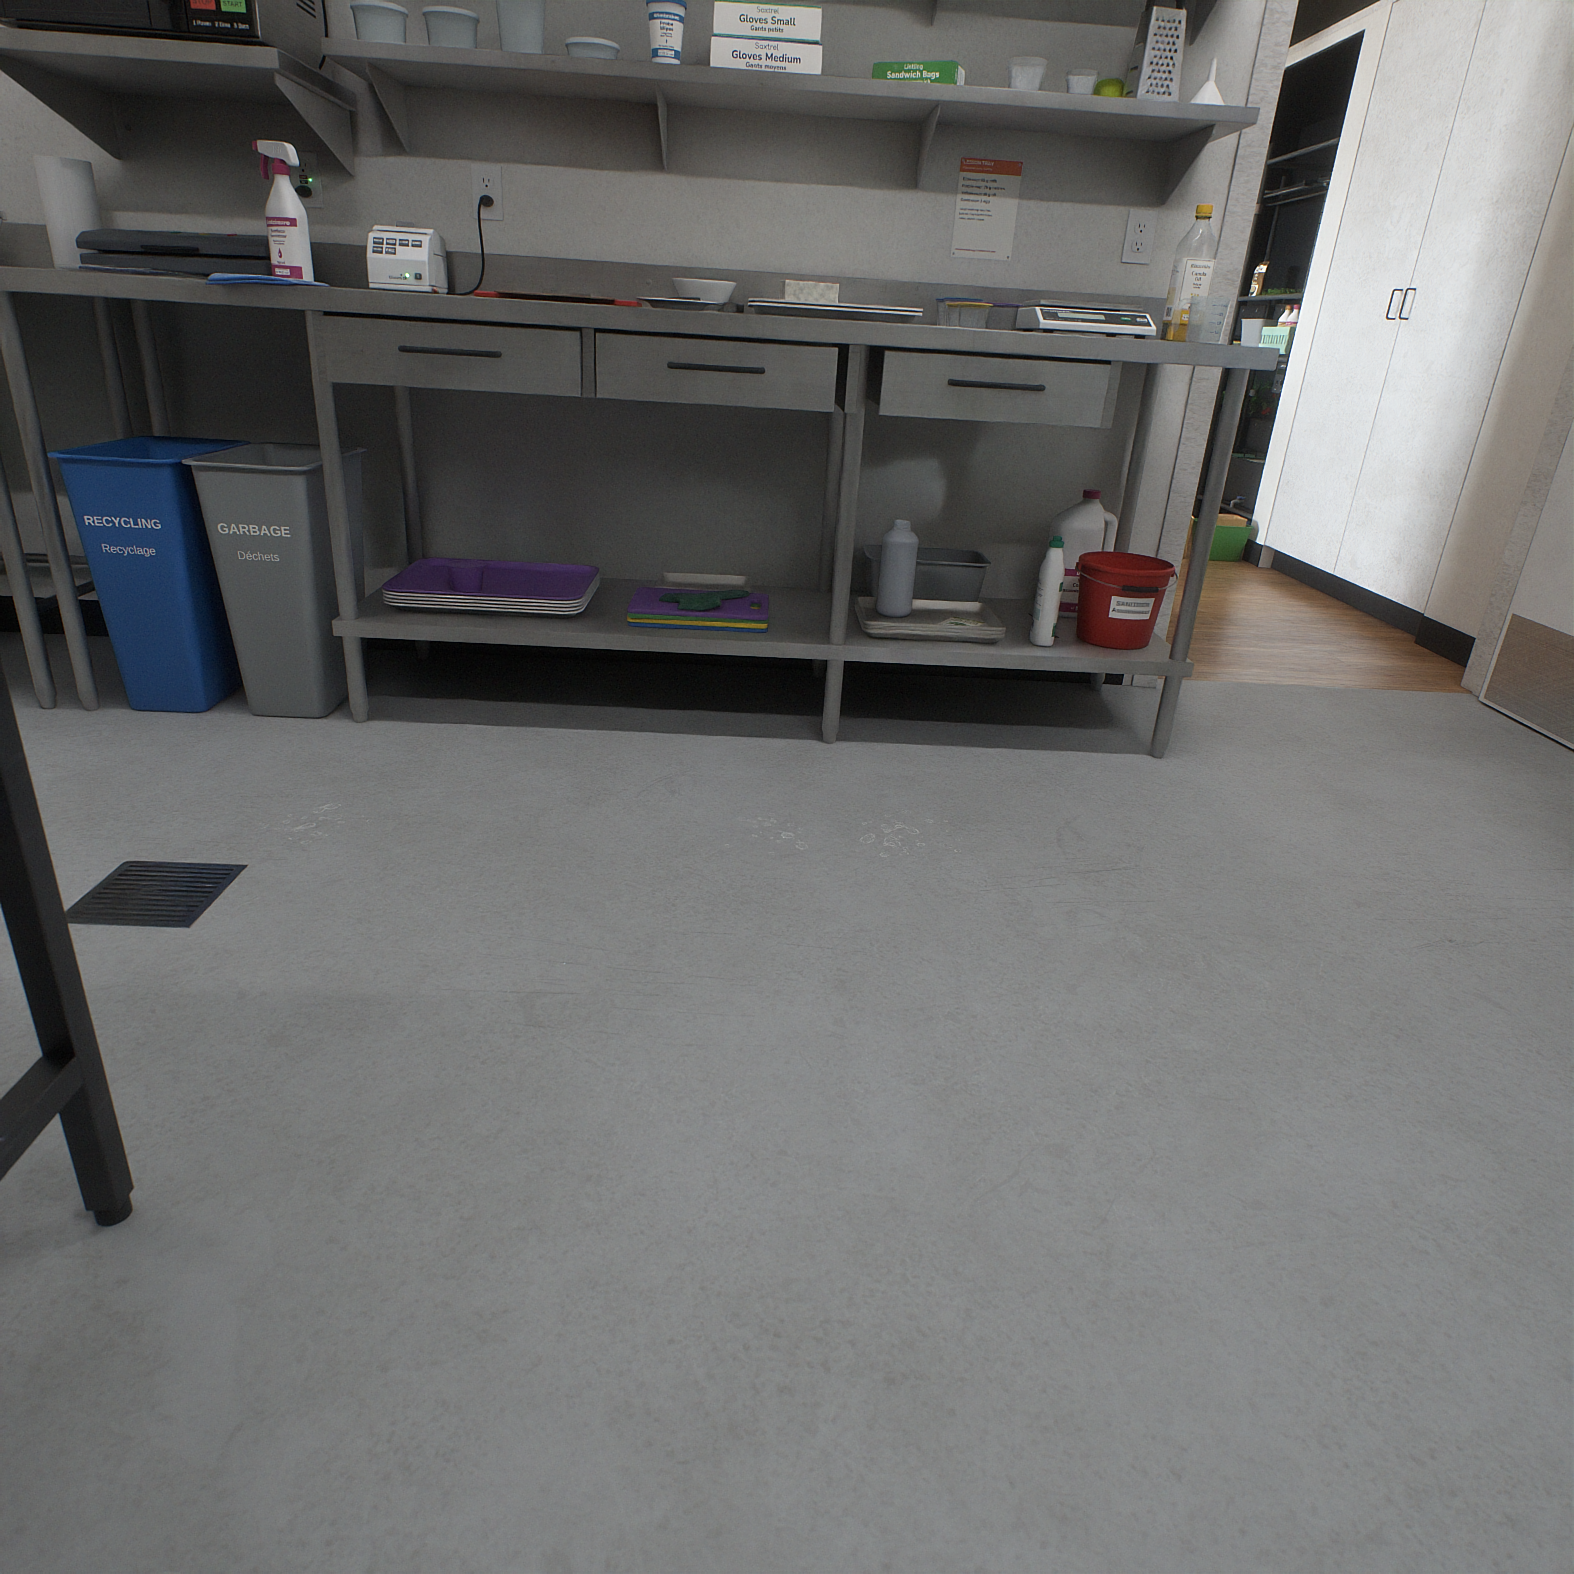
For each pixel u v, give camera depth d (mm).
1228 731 2679
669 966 1560
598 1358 968
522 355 2047
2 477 2157
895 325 2033
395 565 2806
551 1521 835
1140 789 2293
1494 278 3331
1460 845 2121
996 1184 1196
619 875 1805
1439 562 3543
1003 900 1803
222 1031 1363
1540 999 1616
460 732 2367
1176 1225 1156
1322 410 4307
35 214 2456
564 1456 883
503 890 1736
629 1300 1027
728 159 2449
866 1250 1099
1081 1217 1158
